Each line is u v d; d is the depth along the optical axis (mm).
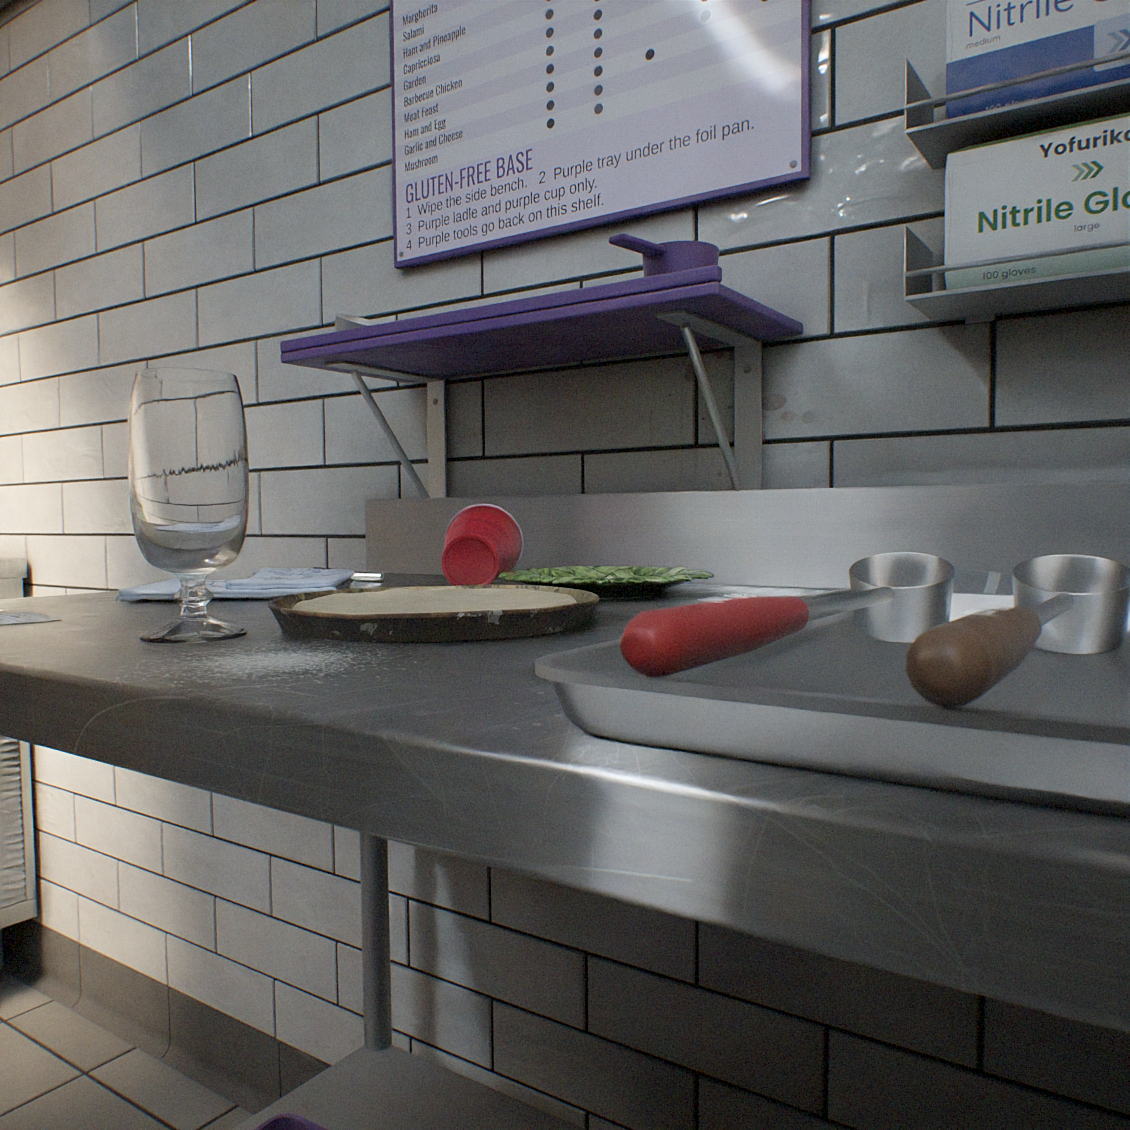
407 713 351
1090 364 803
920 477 889
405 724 332
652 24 1009
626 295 819
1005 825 219
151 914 1686
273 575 964
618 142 1040
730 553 964
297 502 1401
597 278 1086
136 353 1625
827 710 249
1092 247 702
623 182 1039
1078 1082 835
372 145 1277
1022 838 211
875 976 937
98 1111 1508
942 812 229
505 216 1134
